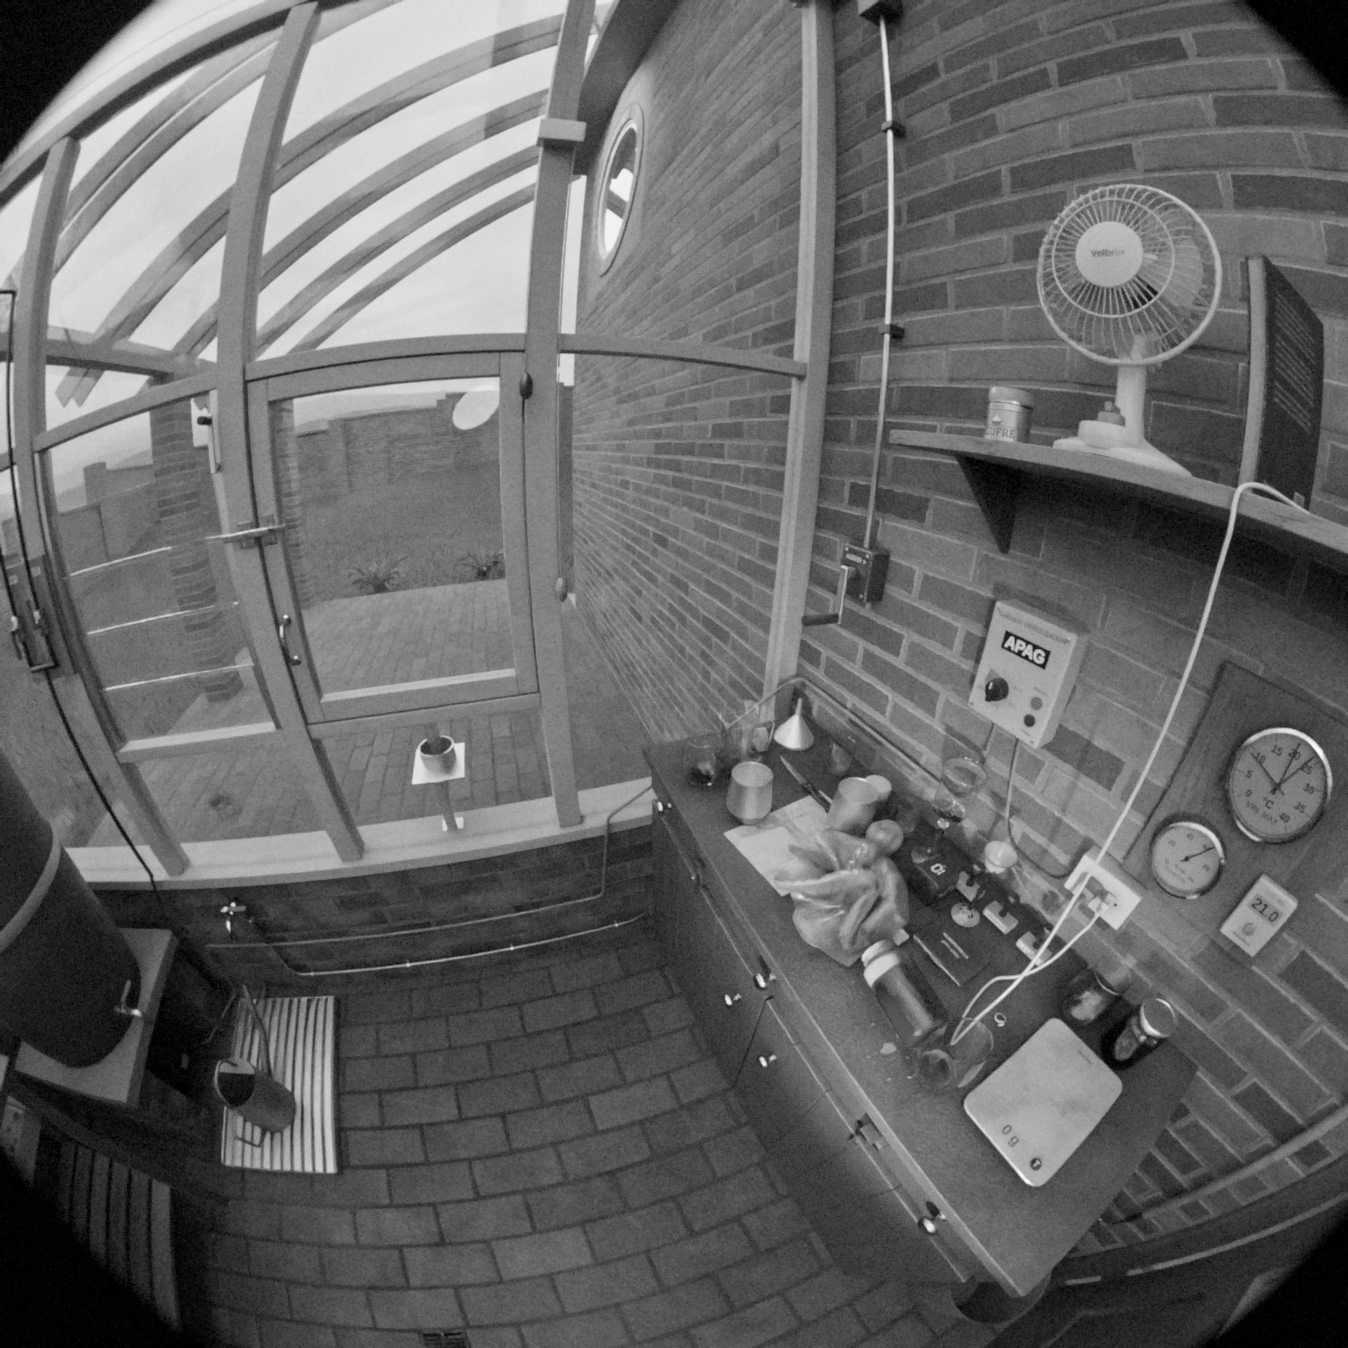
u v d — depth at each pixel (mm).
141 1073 376
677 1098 1003
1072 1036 433
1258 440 220
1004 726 674
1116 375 443
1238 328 262
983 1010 521
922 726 919
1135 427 353
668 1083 1043
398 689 921
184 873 781
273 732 810
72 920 393
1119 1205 315
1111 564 525
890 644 981
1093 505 532
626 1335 370
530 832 1193
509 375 766
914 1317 359
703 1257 580
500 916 1225
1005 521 652
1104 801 558
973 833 808
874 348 856
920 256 675
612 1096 992
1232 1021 294
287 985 1037
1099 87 224
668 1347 346
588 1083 1021
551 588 962
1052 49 231
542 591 956
